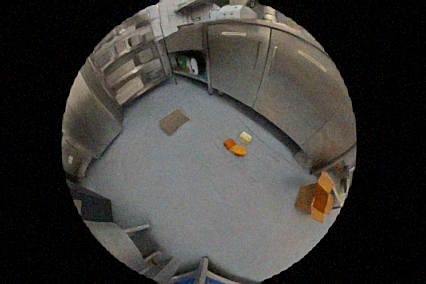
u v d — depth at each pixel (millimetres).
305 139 481
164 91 1337
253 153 734
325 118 262
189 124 925
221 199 586
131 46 526
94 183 597
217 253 365
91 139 568
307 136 454
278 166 655
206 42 562
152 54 828
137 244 338
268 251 295
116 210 490
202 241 429
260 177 634
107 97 742
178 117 999
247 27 255
